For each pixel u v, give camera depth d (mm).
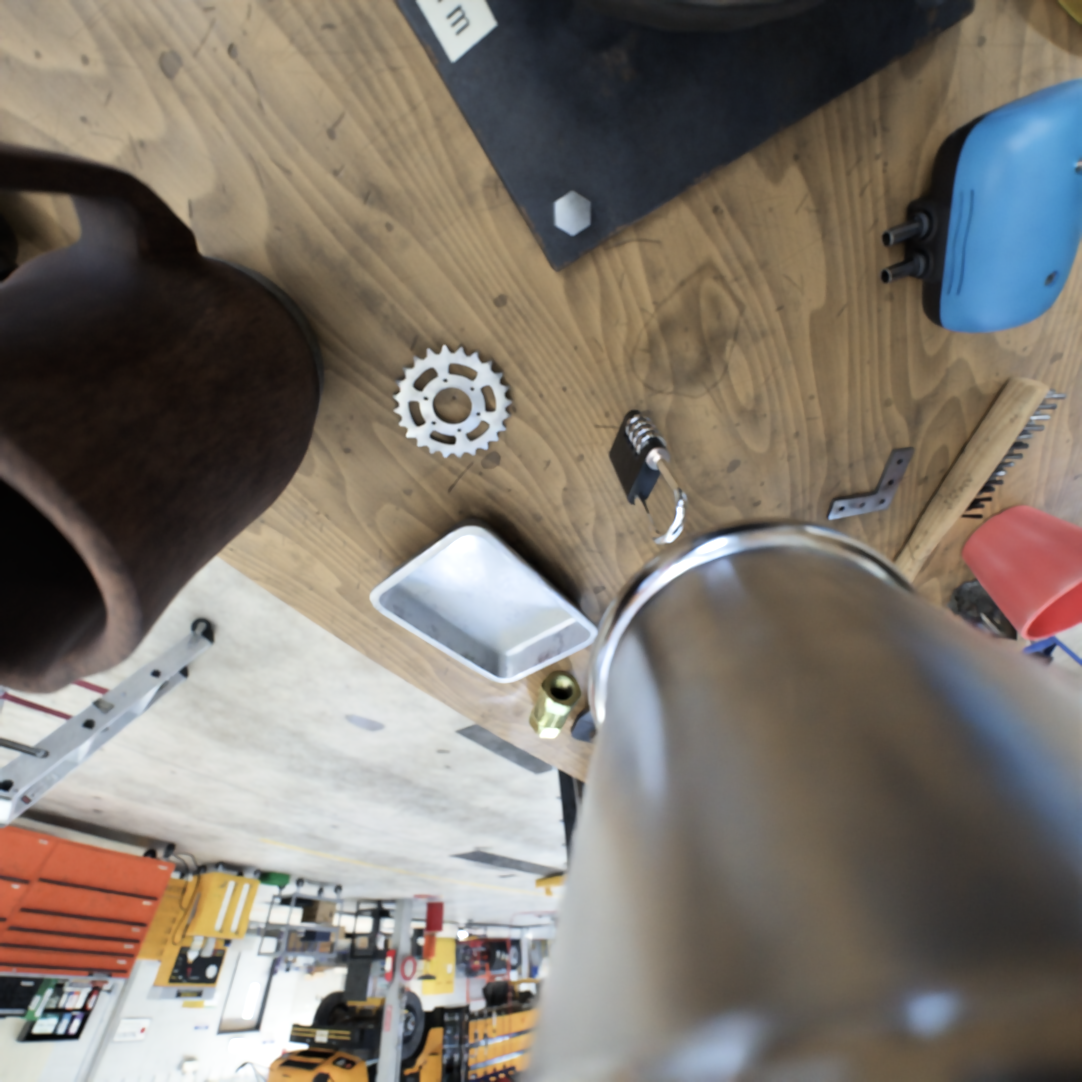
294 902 4949
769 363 248
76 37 131
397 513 302
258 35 139
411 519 307
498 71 147
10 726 2146
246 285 161
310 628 1681
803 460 297
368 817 3361
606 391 255
